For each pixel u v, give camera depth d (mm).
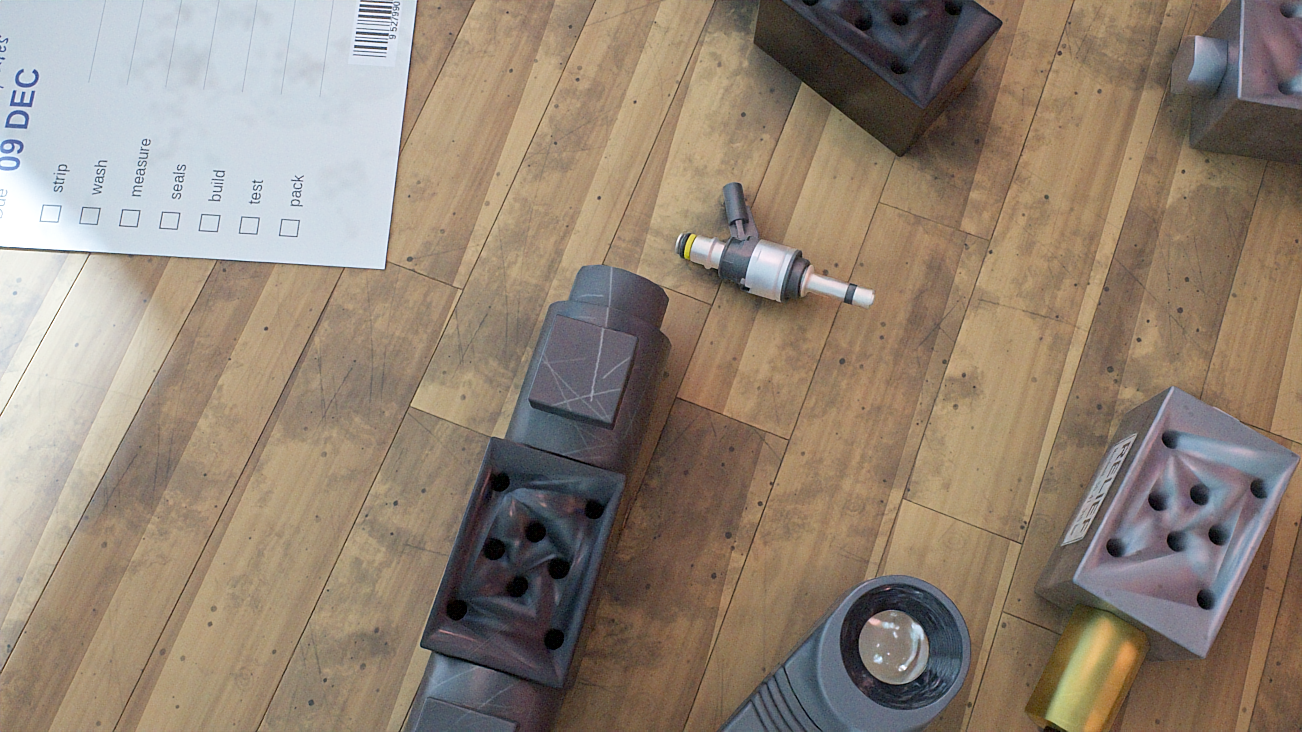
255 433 424
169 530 414
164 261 440
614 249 444
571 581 364
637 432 391
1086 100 462
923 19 426
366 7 468
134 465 420
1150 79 465
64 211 444
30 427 423
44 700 399
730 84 462
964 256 445
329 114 456
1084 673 375
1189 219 450
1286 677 406
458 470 421
